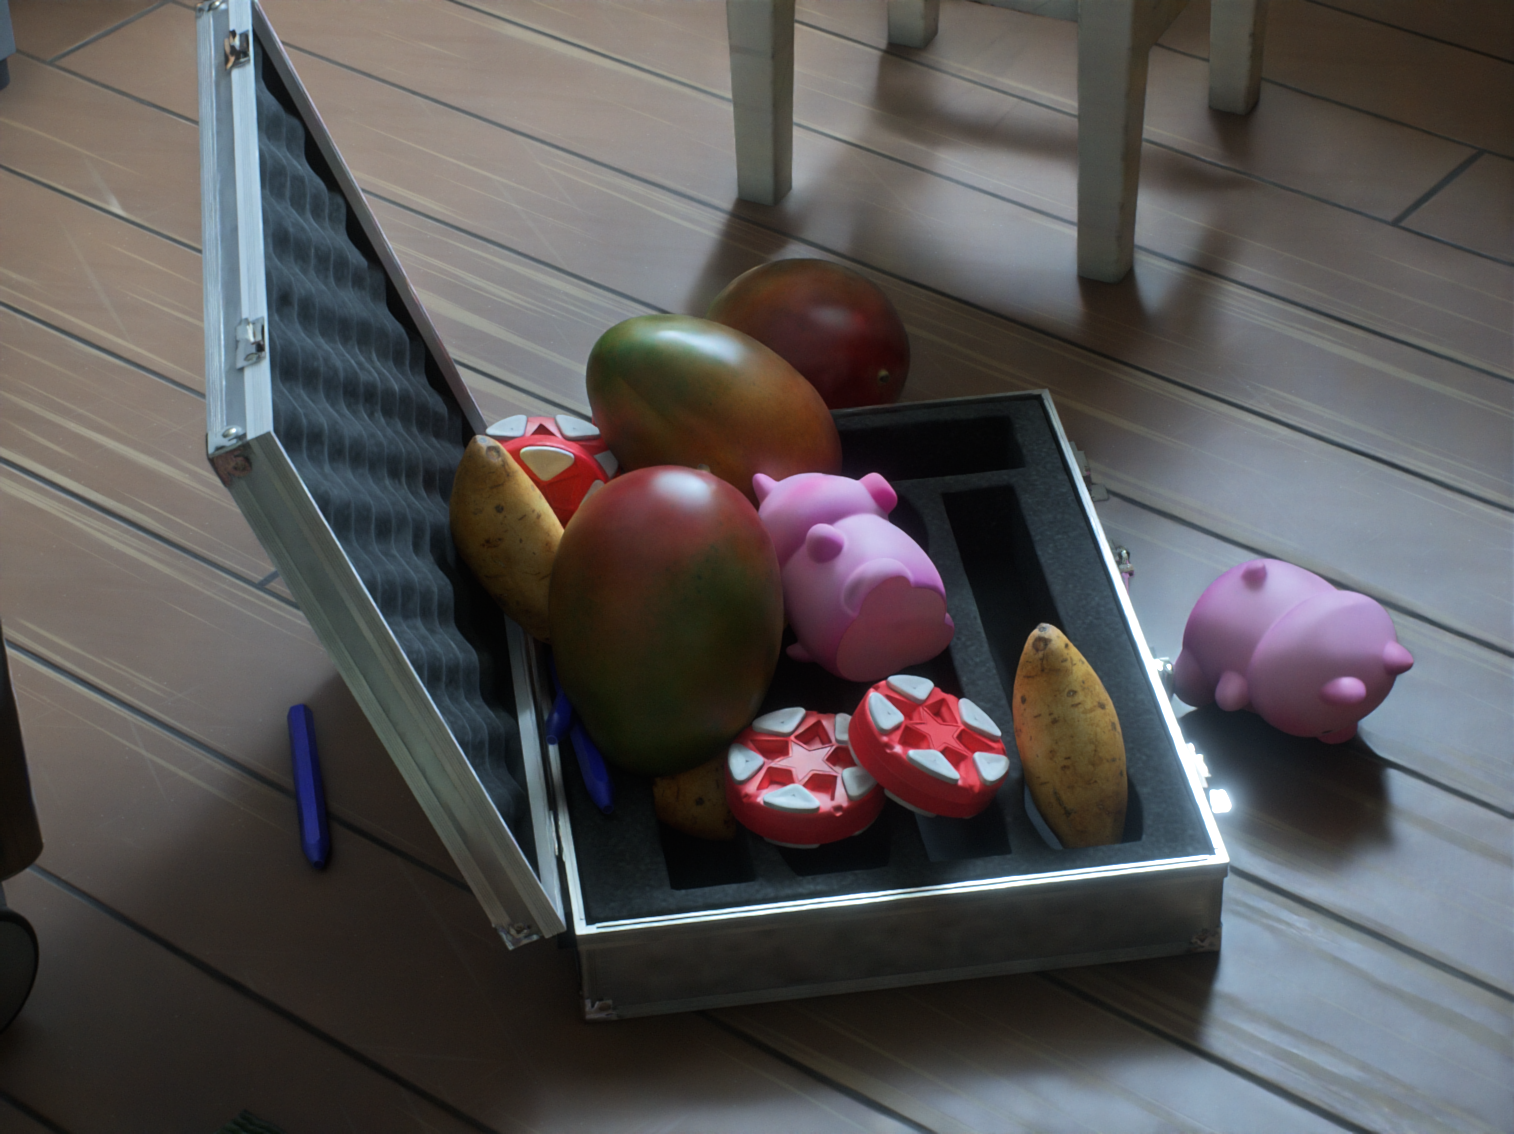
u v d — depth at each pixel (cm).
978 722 163.6
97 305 211.0
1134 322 206.6
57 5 243.4
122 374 204.7
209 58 165.3
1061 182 220.2
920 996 160.3
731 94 230.6
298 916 165.8
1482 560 186.6
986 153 223.4
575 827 162.1
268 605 185.9
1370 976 160.7
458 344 206.5
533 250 215.0
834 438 177.1
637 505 161.9
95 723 178.1
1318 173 220.3
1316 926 163.5
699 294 210.4
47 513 193.4
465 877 153.2
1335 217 215.9
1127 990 160.3
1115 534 189.3
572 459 171.5
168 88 233.1
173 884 167.9
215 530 191.7
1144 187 219.4
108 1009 160.9
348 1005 160.8
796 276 192.8
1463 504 190.8
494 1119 154.6
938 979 160.8
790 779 161.3
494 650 170.8
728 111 228.7
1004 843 161.7
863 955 159.3
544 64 234.6
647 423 173.0
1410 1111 153.6
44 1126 154.9
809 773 161.3
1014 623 181.5
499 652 171.0
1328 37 235.0
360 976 162.3
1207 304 208.1
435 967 162.7
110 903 166.9
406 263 214.1
